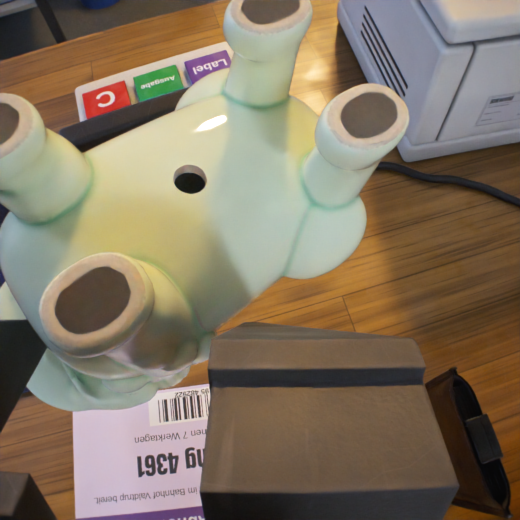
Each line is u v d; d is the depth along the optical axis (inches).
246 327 3.79
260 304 13.94
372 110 4.10
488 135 14.95
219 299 4.84
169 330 4.06
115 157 4.70
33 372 5.44
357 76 17.56
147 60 18.50
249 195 4.88
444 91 12.43
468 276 13.97
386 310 13.67
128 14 70.21
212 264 4.66
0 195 3.93
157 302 3.80
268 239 4.98
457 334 13.25
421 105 13.09
